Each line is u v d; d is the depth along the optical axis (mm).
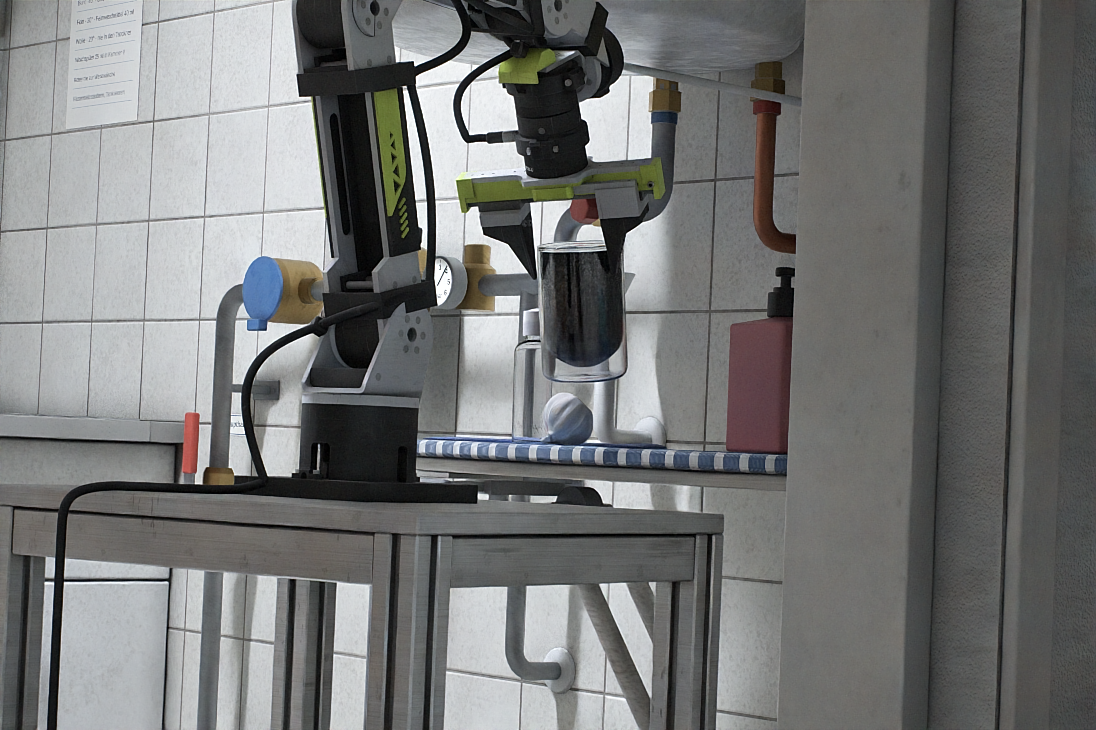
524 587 2984
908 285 1278
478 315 3187
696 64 2698
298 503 1817
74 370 3922
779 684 1330
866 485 1292
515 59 2202
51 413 3968
